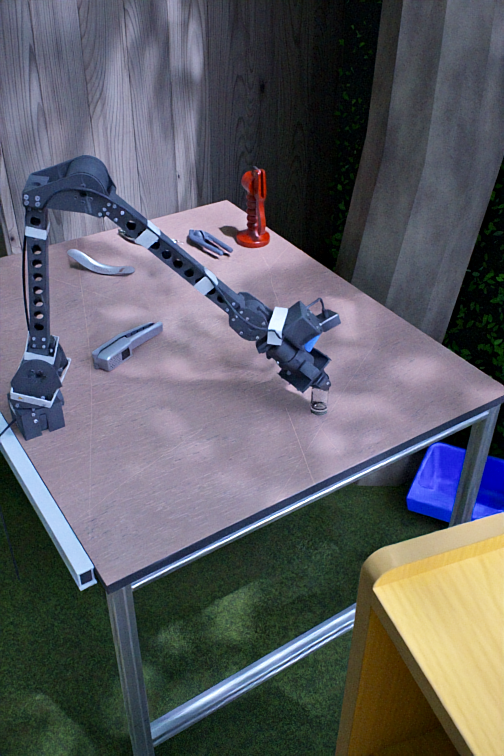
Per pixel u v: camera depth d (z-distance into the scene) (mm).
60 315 1935
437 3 1740
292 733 1874
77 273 2106
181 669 2010
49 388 1500
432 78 1811
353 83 2474
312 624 2120
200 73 2438
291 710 1921
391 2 1839
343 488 2537
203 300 2000
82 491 1444
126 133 2397
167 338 1856
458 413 1636
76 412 1629
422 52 1803
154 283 2068
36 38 2098
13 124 2183
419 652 700
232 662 2027
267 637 2087
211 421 1608
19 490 2522
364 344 1841
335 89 2780
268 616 2140
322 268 2141
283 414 1628
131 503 1419
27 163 2264
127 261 2164
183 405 1650
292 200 2931
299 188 2921
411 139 1896
